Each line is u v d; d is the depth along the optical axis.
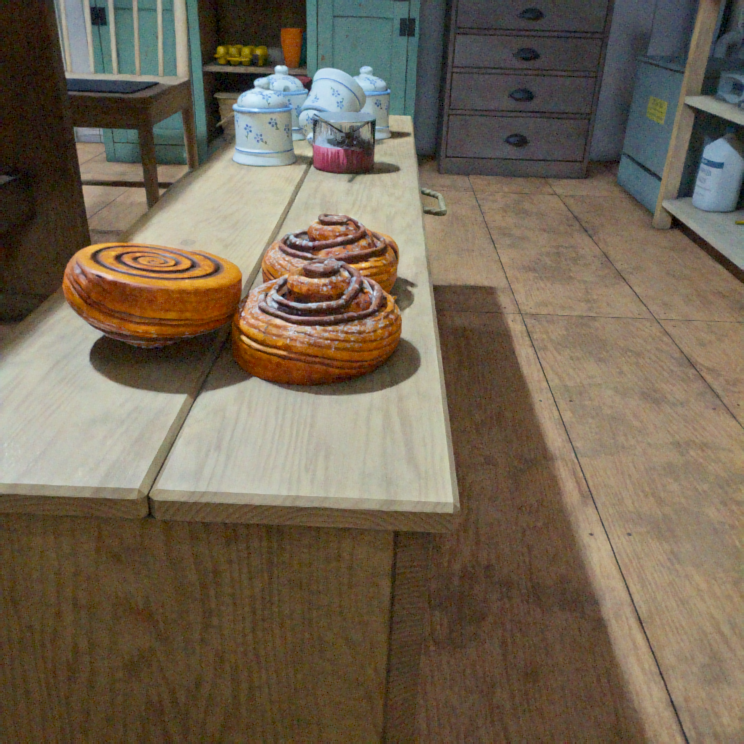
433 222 2.449
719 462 1.219
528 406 1.367
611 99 3.328
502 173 3.103
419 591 0.406
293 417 0.441
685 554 1.014
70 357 0.502
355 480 0.386
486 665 0.836
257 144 1.048
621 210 2.659
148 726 0.465
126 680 0.446
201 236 0.754
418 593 0.406
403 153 1.175
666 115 2.540
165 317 0.464
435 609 0.909
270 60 3.287
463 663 0.837
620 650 0.861
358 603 0.411
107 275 0.461
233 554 0.398
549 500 1.113
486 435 1.272
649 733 0.765
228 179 0.980
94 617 0.423
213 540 0.394
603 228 2.443
